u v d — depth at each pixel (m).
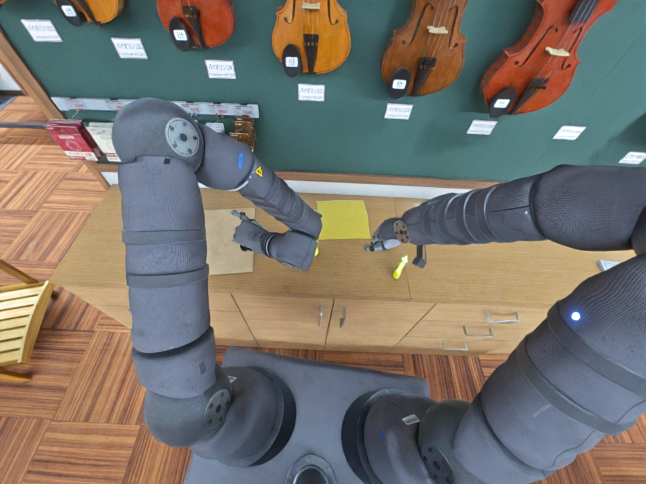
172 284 0.316
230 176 0.390
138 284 0.311
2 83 2.955
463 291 0.921
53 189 2.231
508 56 0.630
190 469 0.481
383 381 0.572
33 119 2.795
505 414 0.273
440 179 1.046
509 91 0.676
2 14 0.667
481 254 1.010
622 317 0.197
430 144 0.934
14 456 1.246
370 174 1.049
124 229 0.316
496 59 0.717
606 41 0.671
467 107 0.825
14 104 2.951
